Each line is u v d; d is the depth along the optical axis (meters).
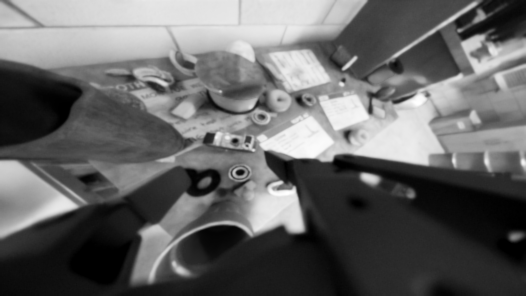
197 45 0.288
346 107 0.464
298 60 0.408
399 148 1.971
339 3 0.359
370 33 0.408
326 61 0.468
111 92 0.215
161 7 0.203
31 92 0.100
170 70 0.267
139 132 0.131
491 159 1.699
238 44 0.259
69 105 0.124
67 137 0.083
